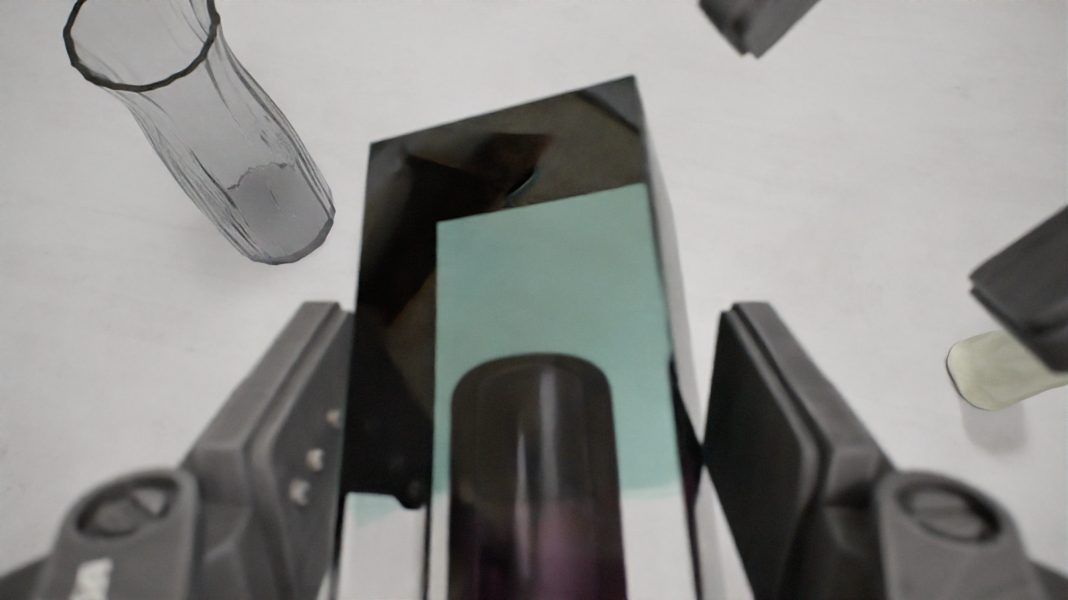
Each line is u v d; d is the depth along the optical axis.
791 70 0.552
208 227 0.485
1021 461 0.464
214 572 0.068
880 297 0.495
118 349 0.456
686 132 0.529
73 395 0.445
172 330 0.461
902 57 0.562
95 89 0.515
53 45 0.524
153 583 0.057
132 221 0.484
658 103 0.536
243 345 0.461
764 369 0.087
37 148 0.497
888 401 0.472
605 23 0.557
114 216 0.484
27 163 0.493
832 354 0.480
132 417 0.443
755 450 0.088
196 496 0.067
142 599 0.056
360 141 0.513
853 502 0.072
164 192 0.492
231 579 0.070
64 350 0.454
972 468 0.460
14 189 0.487
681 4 0.567
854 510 0.072
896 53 0.563
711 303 0.487
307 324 0.096
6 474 0.428
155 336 0.459
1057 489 0.459
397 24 0.547
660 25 0.559
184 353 0.457
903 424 0.467
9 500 0.423
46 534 0.419
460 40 0.545
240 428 0.073
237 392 0.080
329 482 0.094
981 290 0.089
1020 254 0.090
